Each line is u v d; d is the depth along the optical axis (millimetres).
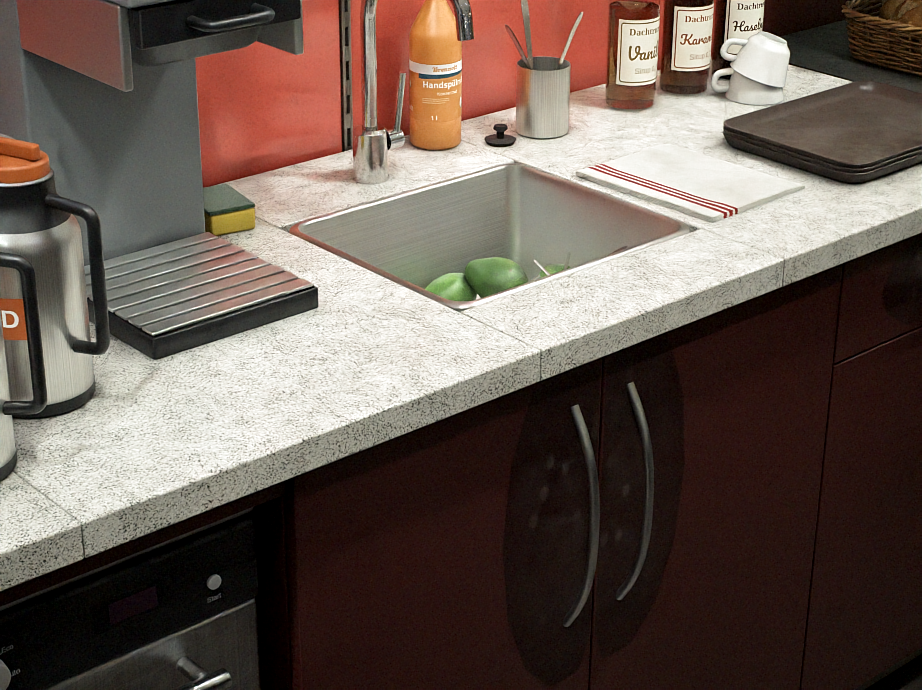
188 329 1974
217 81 2439
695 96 2873
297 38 1966
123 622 1784
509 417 2020
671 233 2316
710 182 2482
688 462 2277
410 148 2625
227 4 1872
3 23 2006
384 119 2661
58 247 1770
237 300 2035
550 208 2532
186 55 1904
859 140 2614
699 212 2369
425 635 2044
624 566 2258
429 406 1899
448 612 2058
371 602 1966
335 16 2537
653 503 2256
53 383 1817
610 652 2297
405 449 1923
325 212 2381
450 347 1994
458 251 2547
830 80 2960
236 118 2480
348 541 1911
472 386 1934
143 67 2106
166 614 1819
